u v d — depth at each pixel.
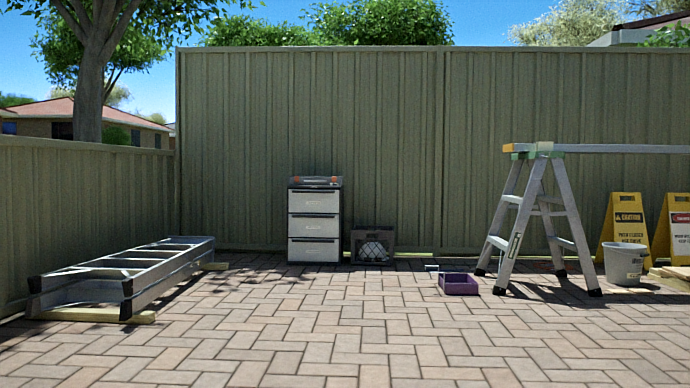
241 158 4.262
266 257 4.104
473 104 4.138
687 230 3.696
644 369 1.826
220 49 4.190
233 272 3.501
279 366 1.841
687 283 2.989
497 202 4.169
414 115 4.167
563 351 2.012
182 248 3.438
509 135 4.136
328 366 1.846
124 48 33.774
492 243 3.274
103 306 2.596
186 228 4.303
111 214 3.276
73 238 2.814
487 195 4.159
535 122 4.096
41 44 30.438
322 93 4.199
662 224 3.845
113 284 2.830
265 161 4.252
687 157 4.069
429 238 4.211
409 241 4.224
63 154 2.748
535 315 2.523
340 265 3.759
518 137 4.133
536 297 2.880
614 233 3.711
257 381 1.707
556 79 4.091
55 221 2.685
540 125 4.118
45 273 2.381
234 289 3.007
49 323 2.297
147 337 2.132
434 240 4.178
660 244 3.897
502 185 4.160
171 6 9.620
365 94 4.178
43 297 2.369
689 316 2.501
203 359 1.906
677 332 2.263
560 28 45.377
